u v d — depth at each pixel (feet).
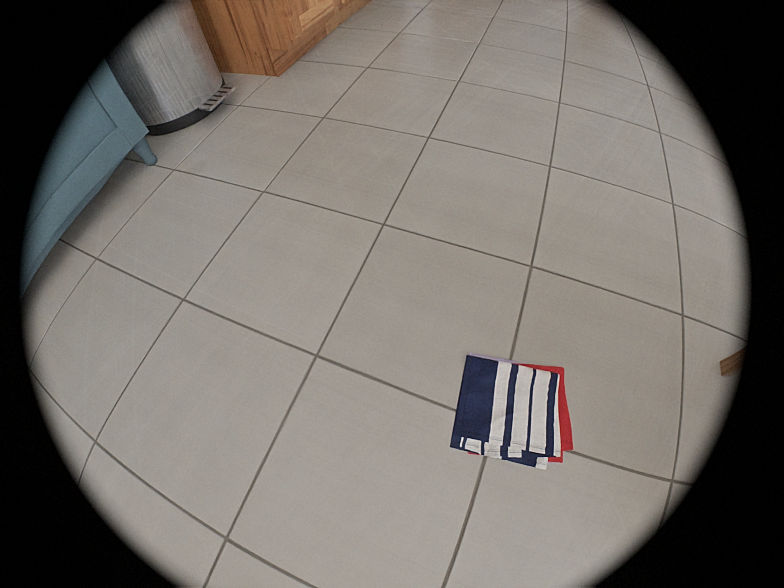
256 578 1.374
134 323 2.097
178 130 3.169
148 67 2.536
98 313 2.151
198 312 2.111
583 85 3.231
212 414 1.784
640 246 2.179
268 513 1.528
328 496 1.561
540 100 3.087
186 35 2.615
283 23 2.984
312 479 1.603
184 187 2.728
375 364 1.881
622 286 2.034
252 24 3.059
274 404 1.800
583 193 2.444
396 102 3.144
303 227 2.413
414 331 1.967
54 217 2.092
